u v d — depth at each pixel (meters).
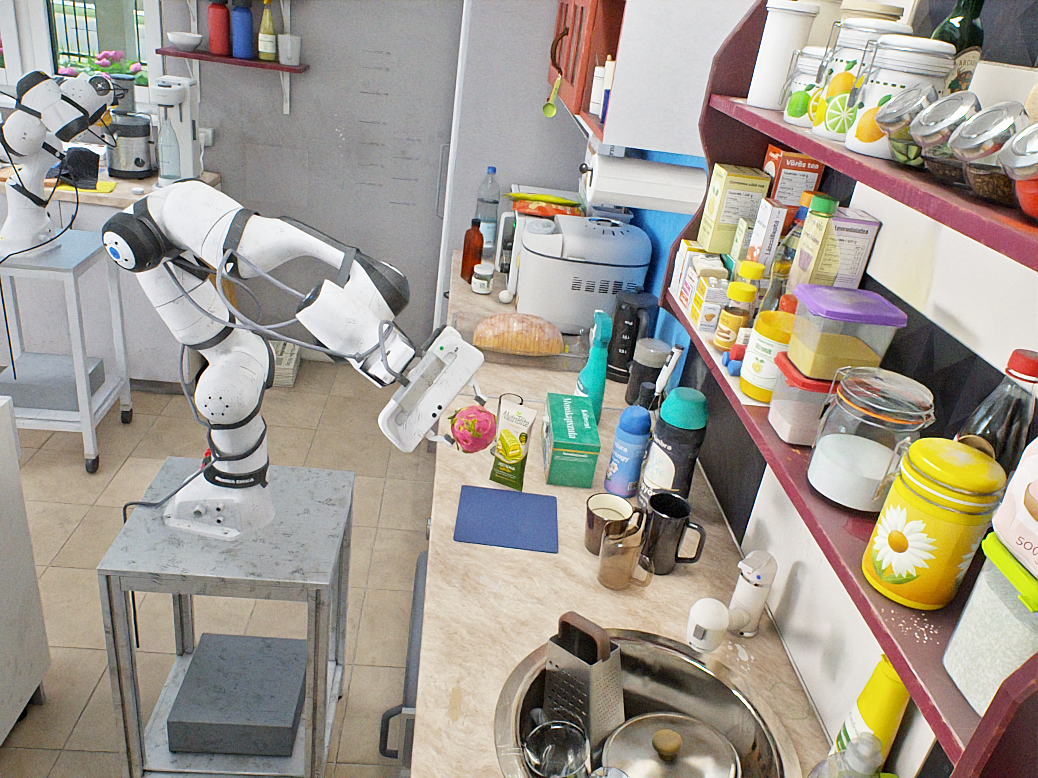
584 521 1.561
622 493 1.644
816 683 1.211
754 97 1.228
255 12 3.386
